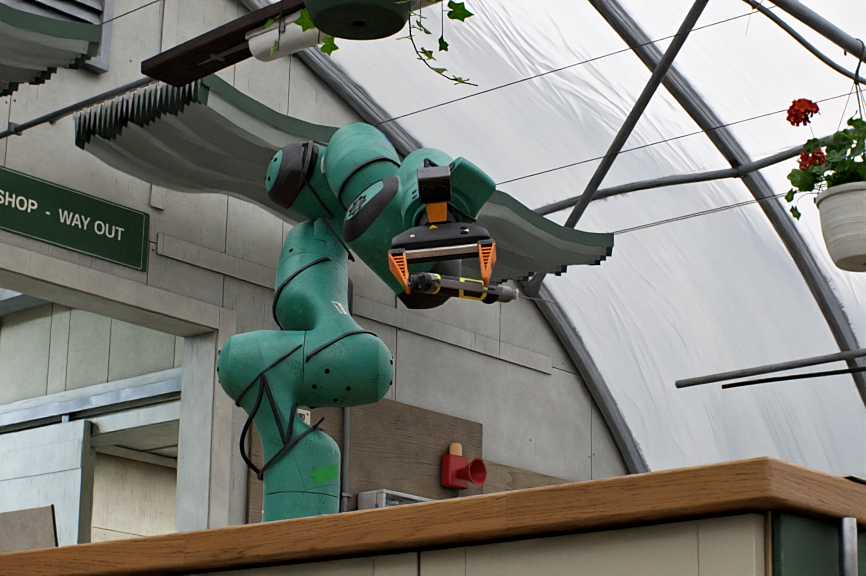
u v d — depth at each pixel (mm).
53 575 2265
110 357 7724
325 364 2738
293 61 6942
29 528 3280
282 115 5789
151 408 7459
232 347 2755
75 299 6062
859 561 1780
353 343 2757
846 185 4754
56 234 5950
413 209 2478
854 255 4744
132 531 12510
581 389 7952
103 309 6172
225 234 6529
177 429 7503
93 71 6183
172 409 7373
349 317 2818
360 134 2811
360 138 2794
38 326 8103
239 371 2742
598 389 7956
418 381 7168
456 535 1863
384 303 7097
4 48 5113
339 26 3450
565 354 7908
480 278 7214
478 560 1875
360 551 1969
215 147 5925
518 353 7652
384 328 7073
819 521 1733
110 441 7769
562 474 7752
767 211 6946
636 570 1748
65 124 6060
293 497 2684
